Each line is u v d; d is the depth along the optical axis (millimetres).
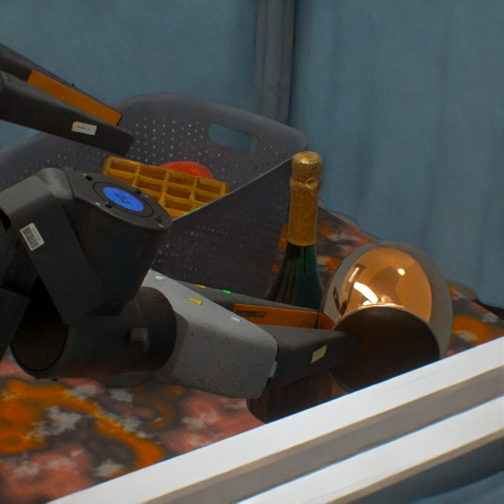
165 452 1439
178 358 761
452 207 1777
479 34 1663
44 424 1473
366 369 954
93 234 679
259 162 1728
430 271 915
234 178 1759
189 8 1907
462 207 1768
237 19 1953
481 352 413
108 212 675
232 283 1628
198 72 1958
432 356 943
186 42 1928
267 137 1713
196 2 1907
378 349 974
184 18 1910
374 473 354
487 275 1754
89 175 705
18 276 684
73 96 1153
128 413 1502
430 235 1824
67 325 699
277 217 1660
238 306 863
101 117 1169
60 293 681
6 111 1049
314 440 367
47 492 1365
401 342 977
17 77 1133
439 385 394
